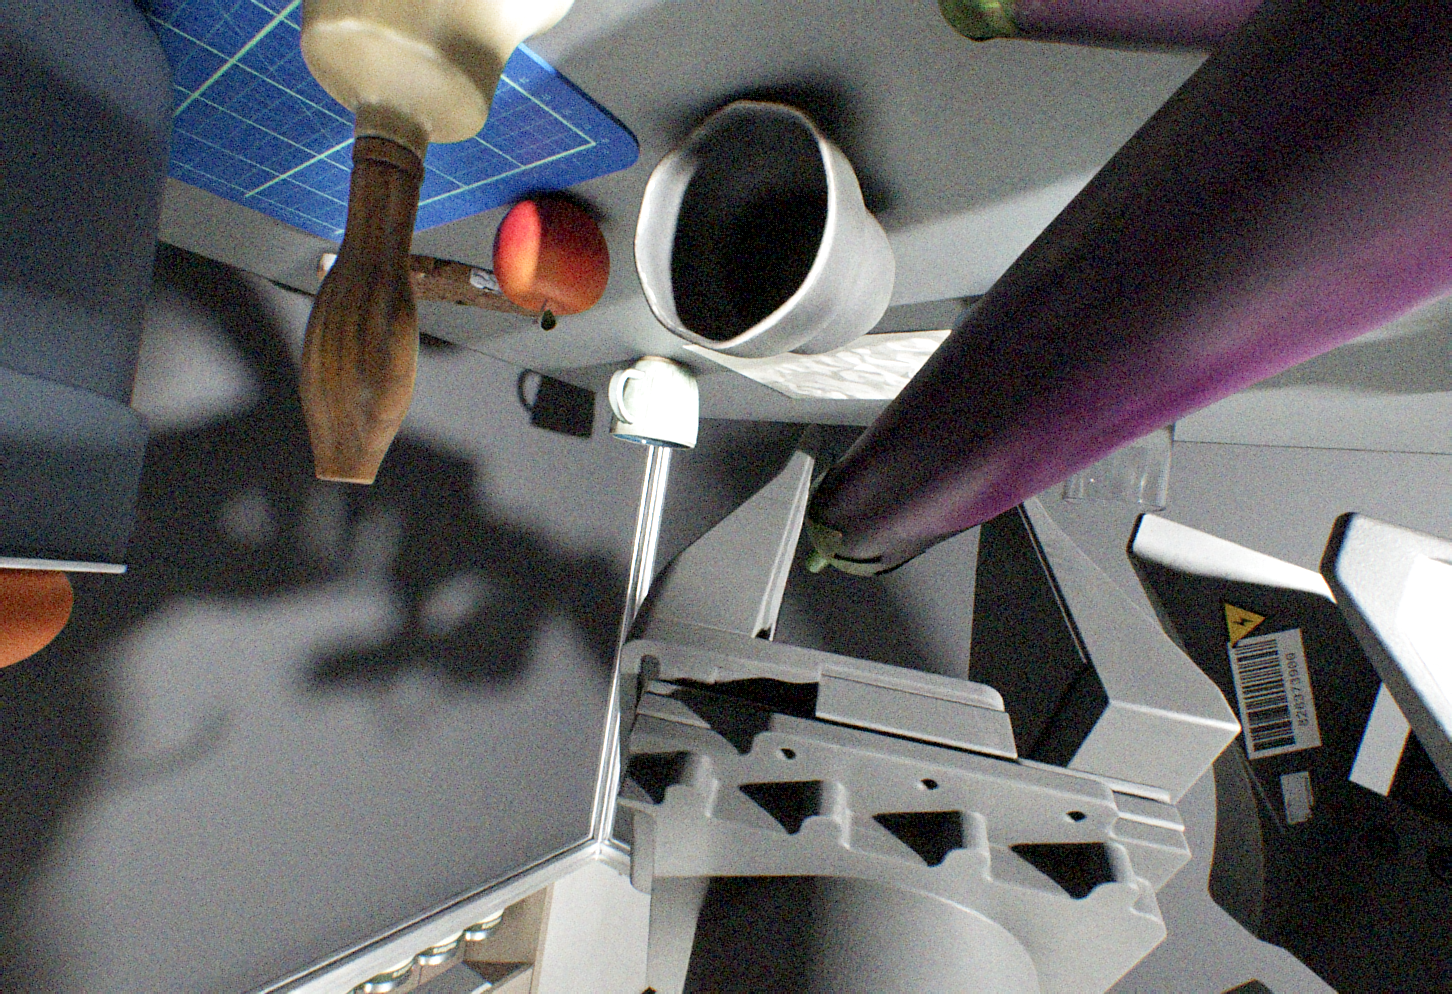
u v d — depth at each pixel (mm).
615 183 315
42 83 183
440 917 768
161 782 550
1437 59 62
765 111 228
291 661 626
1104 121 223
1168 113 86
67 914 508
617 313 529
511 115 266
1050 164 251
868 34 200
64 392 191
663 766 98
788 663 99
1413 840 158
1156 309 91
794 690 104
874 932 90
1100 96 211
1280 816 174
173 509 537
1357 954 161
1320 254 77
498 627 828
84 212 196
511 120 270
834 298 238
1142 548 174
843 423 885
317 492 630
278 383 592
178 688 553
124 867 535
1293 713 174
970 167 260
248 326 568
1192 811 654
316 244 467
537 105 257
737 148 260
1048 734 117
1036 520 141
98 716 511
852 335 290
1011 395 113
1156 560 174
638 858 152
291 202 391
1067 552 132
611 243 388
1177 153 83
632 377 640
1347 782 176
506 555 827
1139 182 88
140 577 524
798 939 91
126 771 530
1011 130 234
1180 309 89
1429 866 152
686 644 100
